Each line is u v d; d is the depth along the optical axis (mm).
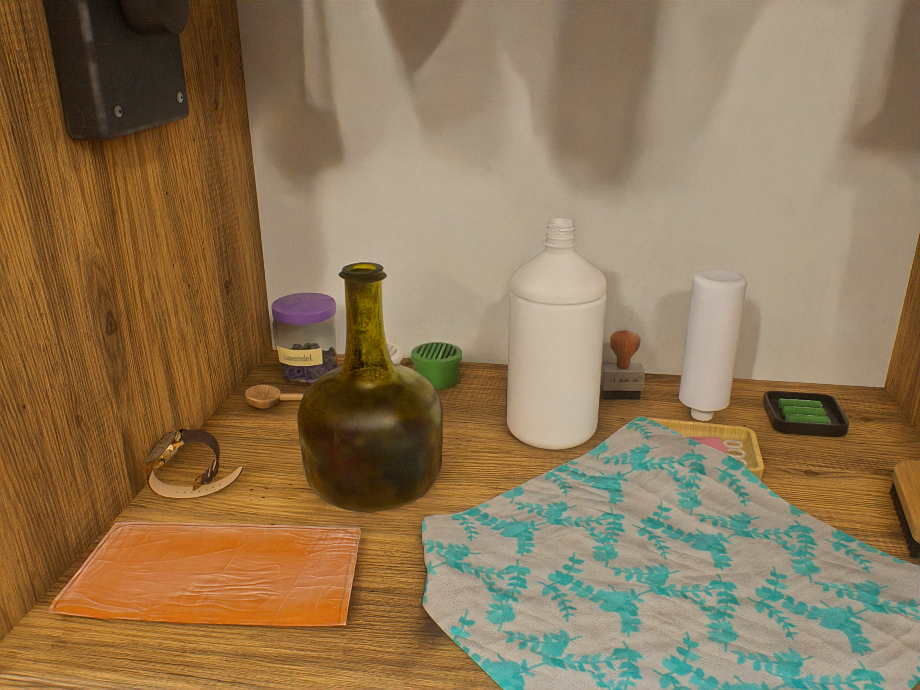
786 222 887
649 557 648
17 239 563
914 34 797
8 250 555
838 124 840
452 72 882
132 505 724
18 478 578
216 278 874
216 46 842
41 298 592
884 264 888
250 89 925
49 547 618
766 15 811
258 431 848
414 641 568
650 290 942
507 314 982
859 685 528
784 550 658
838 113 836
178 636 574
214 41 837
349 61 895
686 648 559
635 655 552
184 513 712
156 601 596
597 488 743
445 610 590
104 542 654
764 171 870
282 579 619
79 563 649
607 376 897
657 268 930
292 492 742
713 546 663
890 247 880
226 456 801
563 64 860
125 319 703
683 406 895
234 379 936
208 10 820
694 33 828
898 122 830
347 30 882
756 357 953
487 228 944
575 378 769
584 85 865
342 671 543
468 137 906
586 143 888
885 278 893
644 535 675
